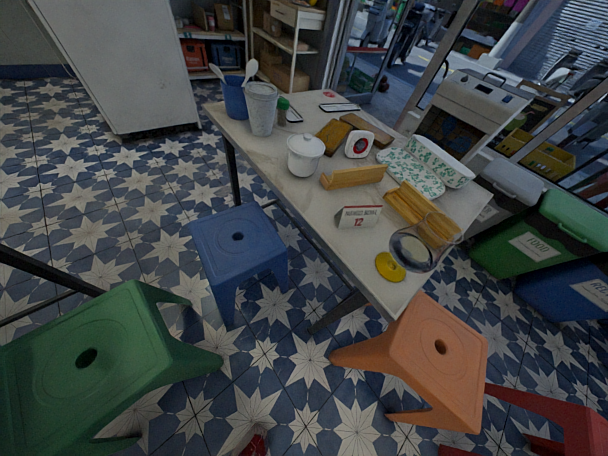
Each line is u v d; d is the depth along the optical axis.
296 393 0.799
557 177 1.366
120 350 0.453
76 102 1.665
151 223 1.129
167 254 1.039
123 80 1.231
